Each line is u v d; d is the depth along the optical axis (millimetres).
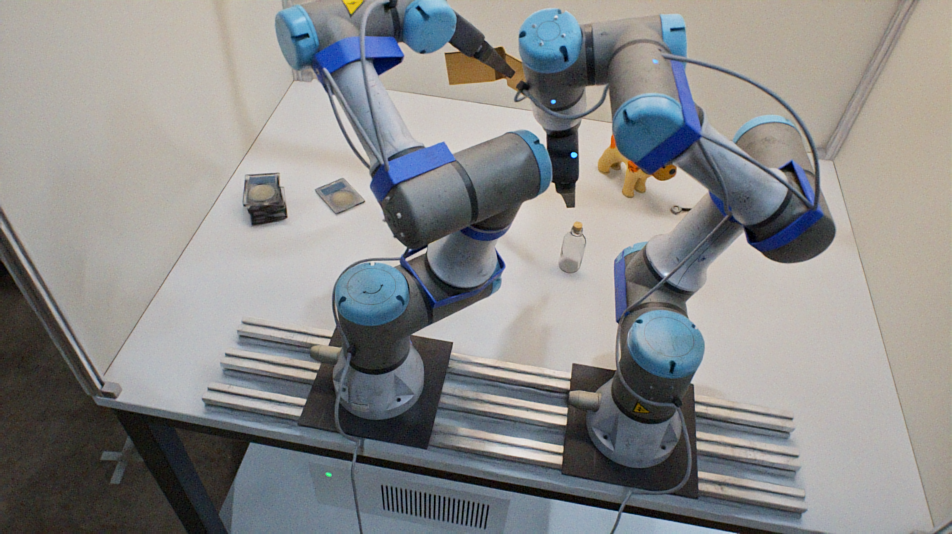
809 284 1246
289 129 1460
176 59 1090
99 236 971
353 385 943
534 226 1305
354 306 841
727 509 950
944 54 1121
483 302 1173
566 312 1169
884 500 972
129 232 1042
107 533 1720
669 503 952
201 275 1177
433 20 747
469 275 873
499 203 715
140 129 1026
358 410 960
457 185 684
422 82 1552
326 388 1000
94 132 924
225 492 1809
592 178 1410
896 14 1269
